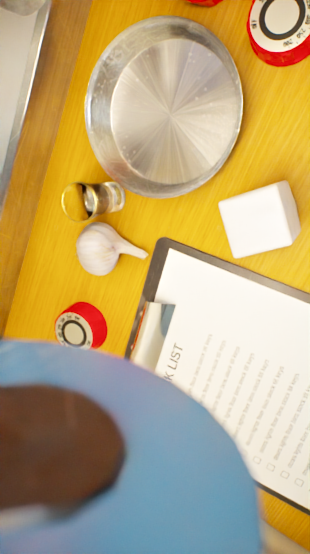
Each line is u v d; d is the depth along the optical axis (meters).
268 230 0.315
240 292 0.431
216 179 0.417
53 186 0.495
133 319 0.495
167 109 0.408
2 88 0.393
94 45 0.434
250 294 0.427
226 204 0.323
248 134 0.396
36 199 0.500
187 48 0.387
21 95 0.413
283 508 0.477
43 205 0.507
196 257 0.442
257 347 0.438
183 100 0.400
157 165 0.425
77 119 0.462
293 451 0.450
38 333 0.560
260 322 0.430
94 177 0.471
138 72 0.410
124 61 0.407
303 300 0.409
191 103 0.398
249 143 0.397
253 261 0.423
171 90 0.402
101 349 0.525
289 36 0.339
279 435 0.452
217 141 0.396
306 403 0.432
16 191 0.462
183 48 0.388
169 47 0.393
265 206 0.312
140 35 0.383
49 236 0.514
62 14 0.397
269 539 0.475
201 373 0.472
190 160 0.411
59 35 0.407
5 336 0.585
